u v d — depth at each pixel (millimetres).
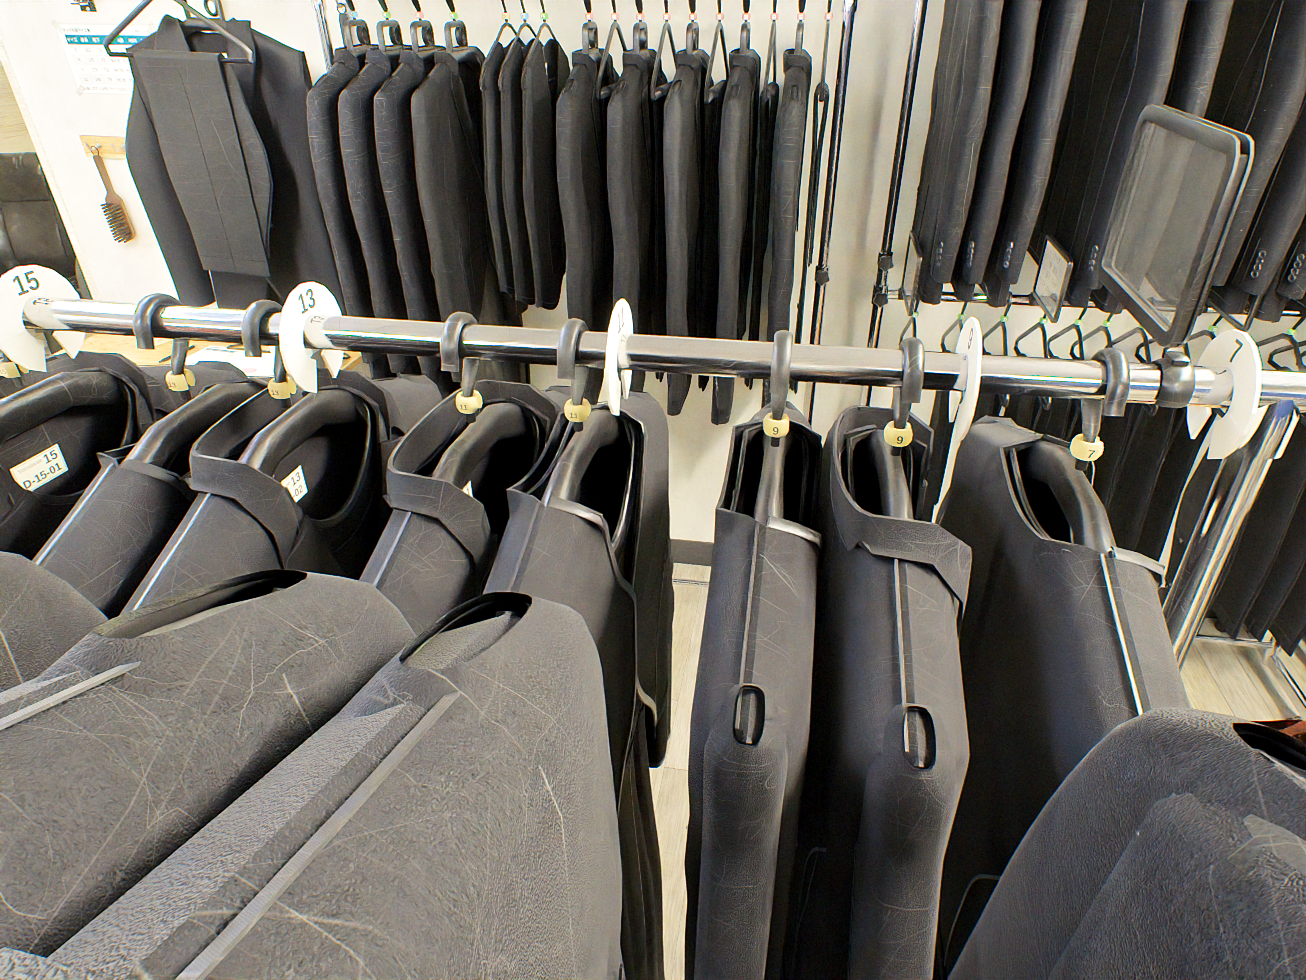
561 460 595
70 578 561
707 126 1858
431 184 1879
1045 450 624
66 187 2671
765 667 483
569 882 159
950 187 1696
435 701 142
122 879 126
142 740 137
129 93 2477
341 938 93
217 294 2549
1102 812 187
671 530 2948
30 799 119
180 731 143
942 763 443
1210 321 2280
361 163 1880
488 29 2217
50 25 2418
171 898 94
